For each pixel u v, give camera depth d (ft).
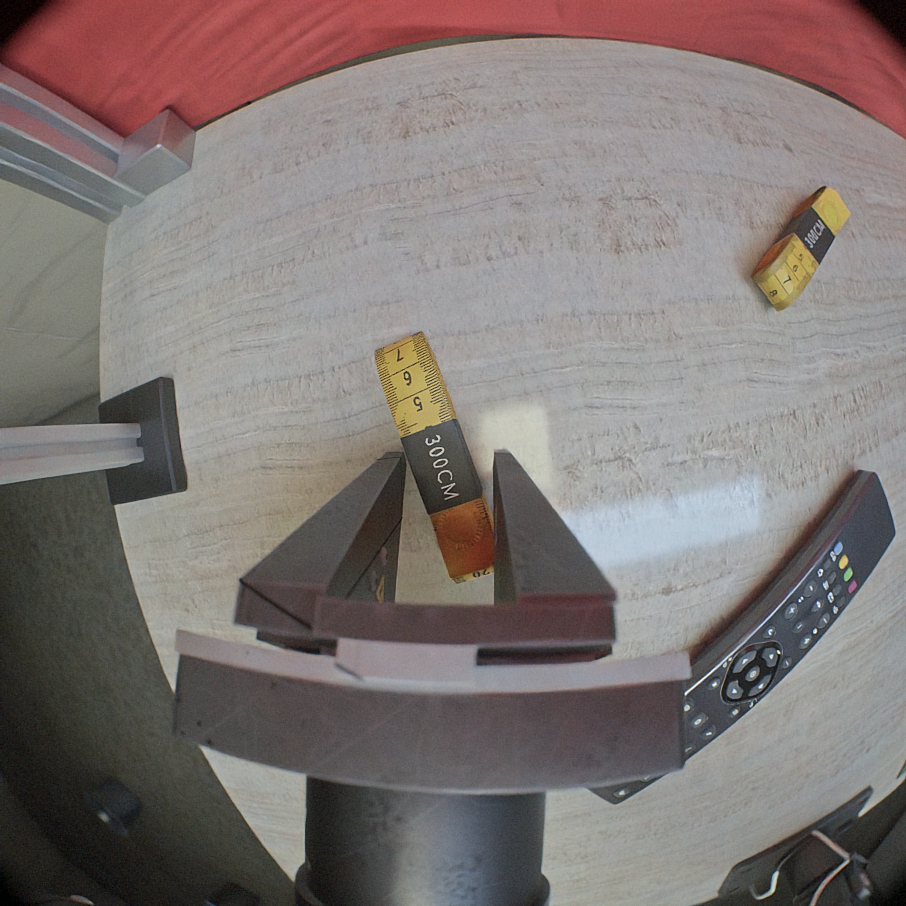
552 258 0.546
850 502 0.470
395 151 0.550
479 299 0.562
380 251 0.568
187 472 0.630
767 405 0.530
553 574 0.260
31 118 0.215
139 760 3.857
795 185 0.476
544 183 0.535
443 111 0.535
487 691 0.213
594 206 0.531
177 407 0.622
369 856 0.170
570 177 0.529
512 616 0.219
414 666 0.207
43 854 5.539
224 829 3.815
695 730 0.515
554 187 0.534
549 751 0.192
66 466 0.419
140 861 4.665
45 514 3.589
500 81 0.518
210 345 0.606
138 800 4.067
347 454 0.598
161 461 0.591
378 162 0.554
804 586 0.481
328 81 0.543
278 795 0.688
